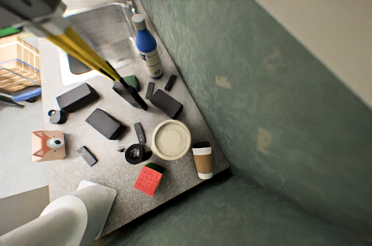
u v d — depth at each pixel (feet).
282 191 0.529
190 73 1.033
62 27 0.354
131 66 1.416
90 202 0.788
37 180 3.635
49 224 0.593
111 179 1.012
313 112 0.294
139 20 0.777
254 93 0.447
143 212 0.936
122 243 0.815
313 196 0.392
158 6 1.098
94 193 0.867
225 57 0.517
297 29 0.258
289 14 0.260
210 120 1.050
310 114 0.302
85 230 0.707
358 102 0.220
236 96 0.558
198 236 0.565
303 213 0.439
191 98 1.277
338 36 0.211
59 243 0.608
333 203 0.340
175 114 1.085
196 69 0.872
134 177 1.018
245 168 0.787
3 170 3.721
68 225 0.659
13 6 0.278
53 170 1.032
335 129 0.268
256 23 0.334
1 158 3.839
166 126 0.937
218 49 0.539
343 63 0.218
